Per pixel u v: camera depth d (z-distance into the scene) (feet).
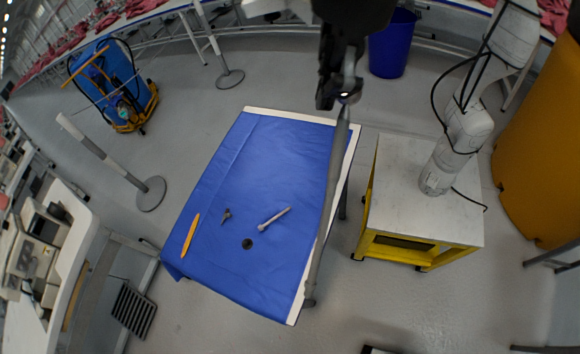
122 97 5.273
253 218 1.843
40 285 1.733
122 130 6.406
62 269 1.670
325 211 0.902
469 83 1.154
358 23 0.497
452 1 3.132
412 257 2.874
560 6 2.619
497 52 0.826
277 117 2.353
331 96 0.756
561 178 2.007
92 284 2.851
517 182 3.028
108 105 5.046
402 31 4.327
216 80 6.833
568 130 1.715
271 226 1.769
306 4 0.525
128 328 3.355
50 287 1.649
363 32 0.522
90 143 3.303
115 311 3.484
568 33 1.333
